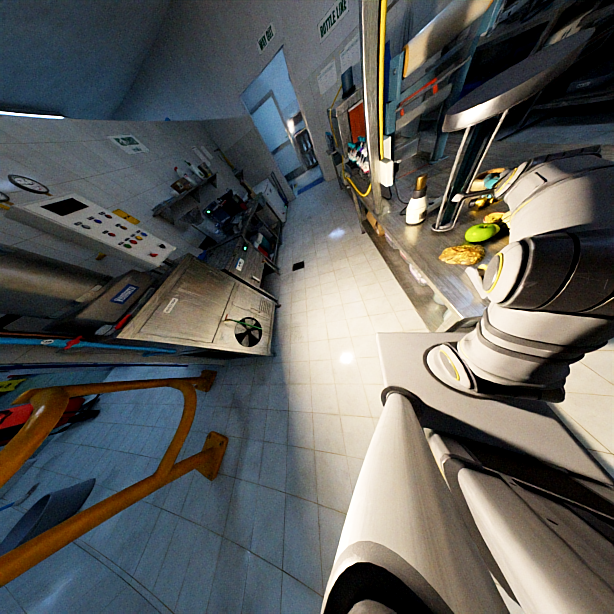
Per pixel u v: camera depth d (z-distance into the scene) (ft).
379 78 1.863
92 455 5.969
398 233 2.639
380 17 1.635
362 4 1.578
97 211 2.609
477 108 1.215
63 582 3.832
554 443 1.019
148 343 2.703
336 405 3.576
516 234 0.594
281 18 7.994
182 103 9.783
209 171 8.274
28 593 3.816
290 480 3.223
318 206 11.036
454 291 1.732
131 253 2.764
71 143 4.535
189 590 3.149
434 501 0.270
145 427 5.662
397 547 0.187
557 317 0.471
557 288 0.414
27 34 5.999
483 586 0.206
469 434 1.135
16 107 7.273
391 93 2.672
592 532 0.641
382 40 1.707
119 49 7.770
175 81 9.222
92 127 5.113
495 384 0.818
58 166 4.132
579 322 0.459
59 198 2.347
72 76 7.459
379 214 3.170
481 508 0.660
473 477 0.779
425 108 2.853
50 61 6.735
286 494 3.149
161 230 5.562
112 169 5.046
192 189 6.502
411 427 0.574
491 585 0.222
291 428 3.696
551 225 0.487
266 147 11.329
